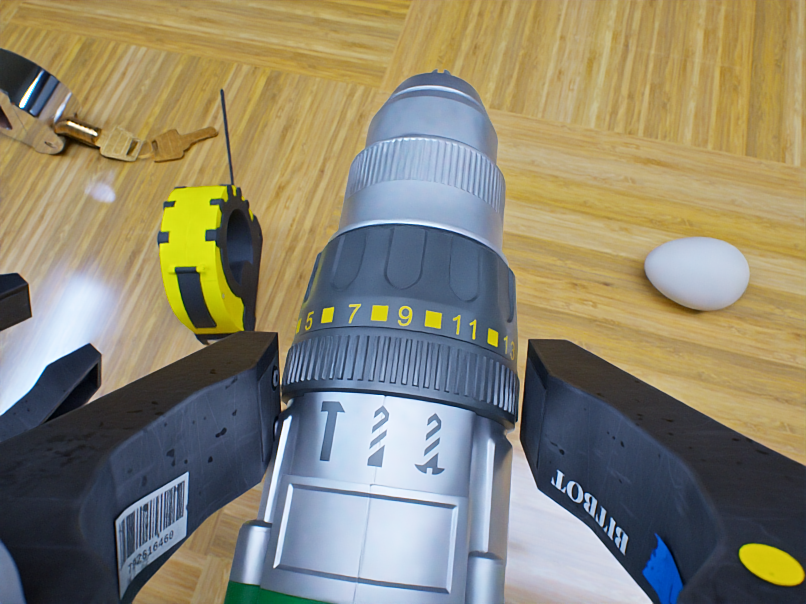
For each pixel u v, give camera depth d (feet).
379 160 0.463
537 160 1.283
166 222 0.994
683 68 1.354
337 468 0.348
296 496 0.342
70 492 0.223
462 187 0.447
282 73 1.426
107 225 1.291
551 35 1.417
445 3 1.480
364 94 1.384
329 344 0.385
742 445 0.271
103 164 1.356
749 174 1.236
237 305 1.083
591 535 0.990
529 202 1.244
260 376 0.363
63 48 1.509
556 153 1.287
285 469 0.382
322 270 0.431
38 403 0.746
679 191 1.231
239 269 1.105
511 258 1.197
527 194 1.252
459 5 1.474
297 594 0.315
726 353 1.093
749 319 1.115
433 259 0.400
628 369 1.094
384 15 1.478
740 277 1.017
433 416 0.358
